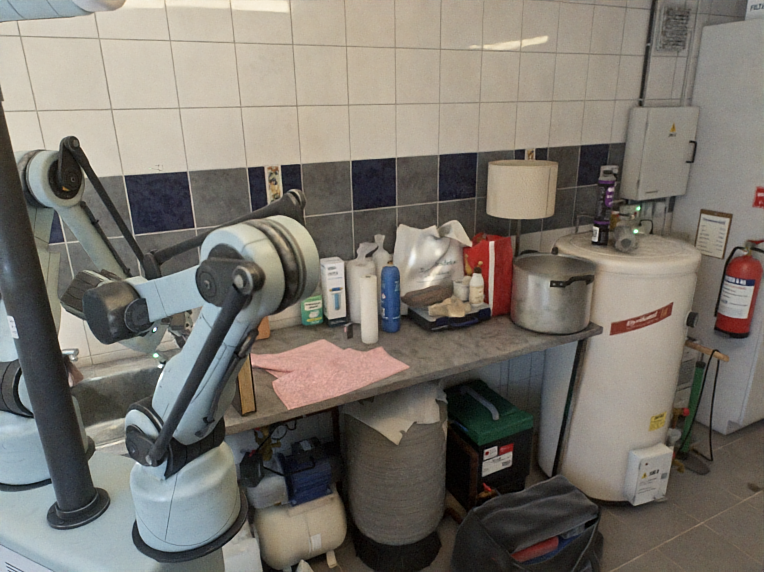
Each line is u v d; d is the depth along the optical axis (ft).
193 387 1.843
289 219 1.853
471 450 7.003
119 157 5.596
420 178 7.278
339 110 6.503
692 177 9.422
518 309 6.775
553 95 7.882
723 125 8.807
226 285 1.624
